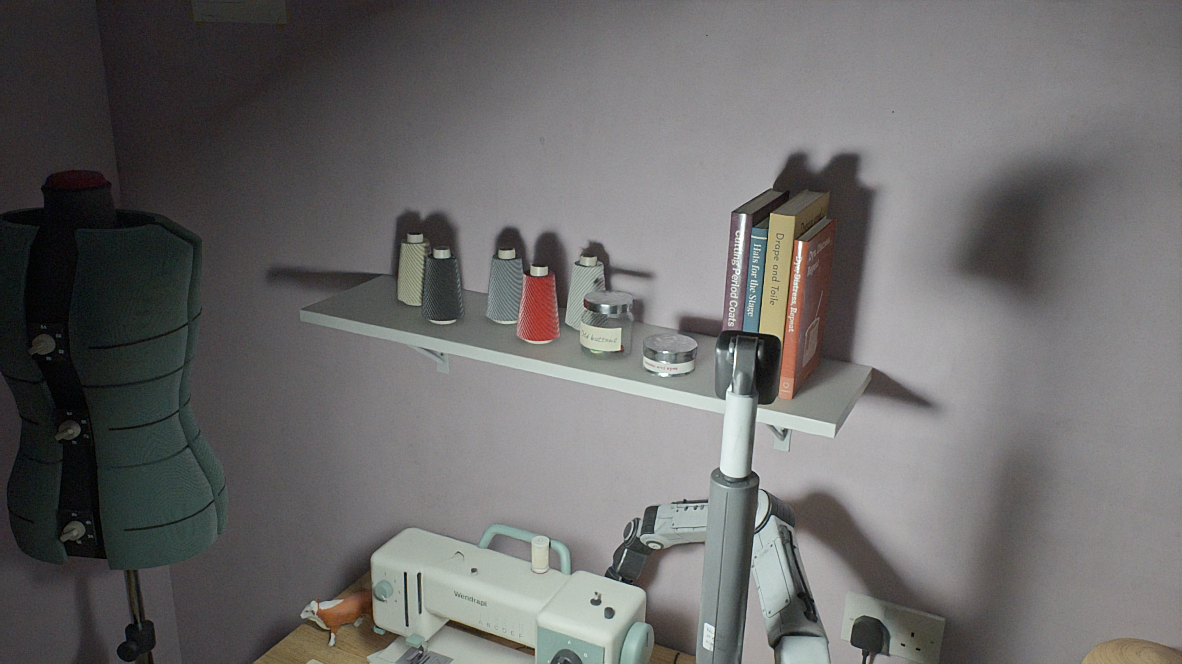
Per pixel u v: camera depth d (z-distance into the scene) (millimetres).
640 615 1414
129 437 1595
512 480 1802
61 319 1521
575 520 1768
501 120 1595
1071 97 1241
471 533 1882
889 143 1350
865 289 1423
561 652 1349
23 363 1522
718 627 1131
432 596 1460
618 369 1410
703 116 1450
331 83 1715
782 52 1376
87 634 2140
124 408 1572
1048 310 1326
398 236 1750
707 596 1128
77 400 1591
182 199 1948
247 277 1935
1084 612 1426
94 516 1634
